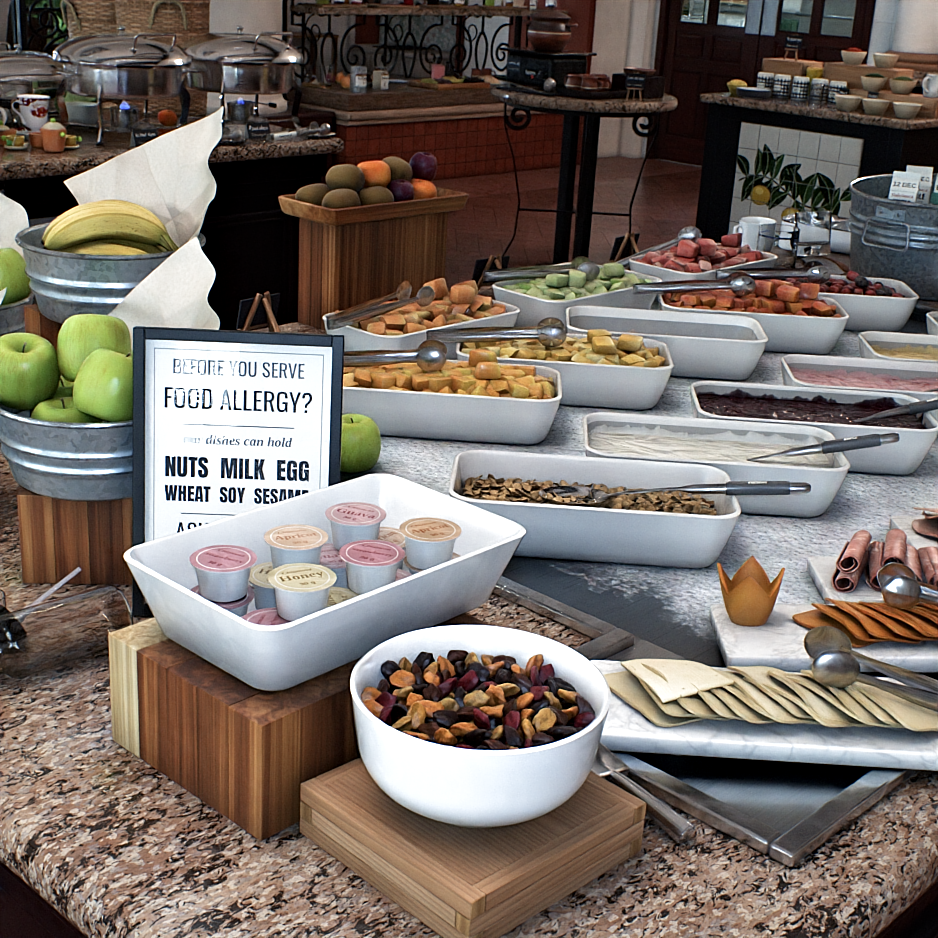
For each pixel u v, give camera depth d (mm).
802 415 1997
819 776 1190
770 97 7073
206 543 1188
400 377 1970
